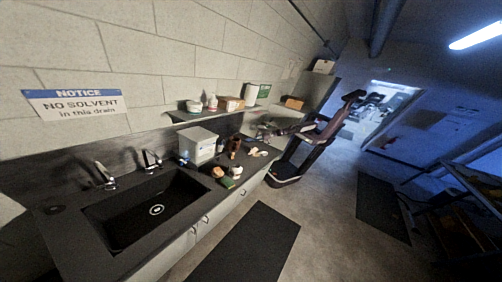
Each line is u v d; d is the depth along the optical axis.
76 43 0.502
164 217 0.923
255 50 1.183
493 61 2.382
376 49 2.405
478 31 1.837
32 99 0.499
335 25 2.126
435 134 3.102
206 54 0.884
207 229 1.236
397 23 2.111
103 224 0.824
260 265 1.261
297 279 1.224
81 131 0.653
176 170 1.072
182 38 0.736
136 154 0.914
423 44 2.678
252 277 1.180
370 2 1.732
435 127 2.954
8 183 0.569
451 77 2.672
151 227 0.860
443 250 1.715
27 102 0.498
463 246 1.566
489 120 2.656
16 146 0.537
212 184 0.993
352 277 1.308
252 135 2.237
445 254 1.674
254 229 1.527
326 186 2.358
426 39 2.461
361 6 1.858
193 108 0.898
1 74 0.433
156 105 0.839
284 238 1.501
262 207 1.783
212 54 0.915
